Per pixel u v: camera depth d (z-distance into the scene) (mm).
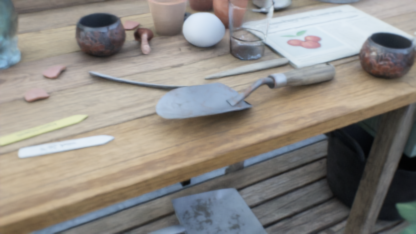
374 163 843
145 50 754
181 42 801
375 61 677
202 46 772
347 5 966
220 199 1347
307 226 1267
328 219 1291
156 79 685
